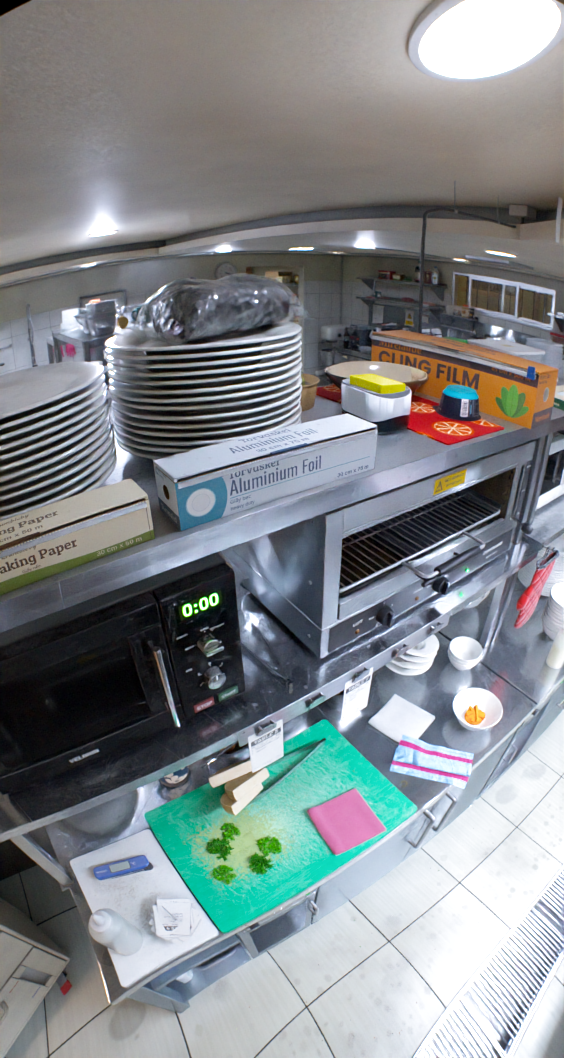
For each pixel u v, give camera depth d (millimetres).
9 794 686
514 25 397
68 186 1048
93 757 759
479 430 946
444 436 905
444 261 5263
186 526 614
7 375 738
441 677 1533
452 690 1482
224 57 468
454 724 1366
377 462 797
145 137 743
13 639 614
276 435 693
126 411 735
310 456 684
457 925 1405
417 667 1467
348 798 1141
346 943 1384
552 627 1592
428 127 695
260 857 997
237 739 870
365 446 740
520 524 1243
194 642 782
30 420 579
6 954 947
